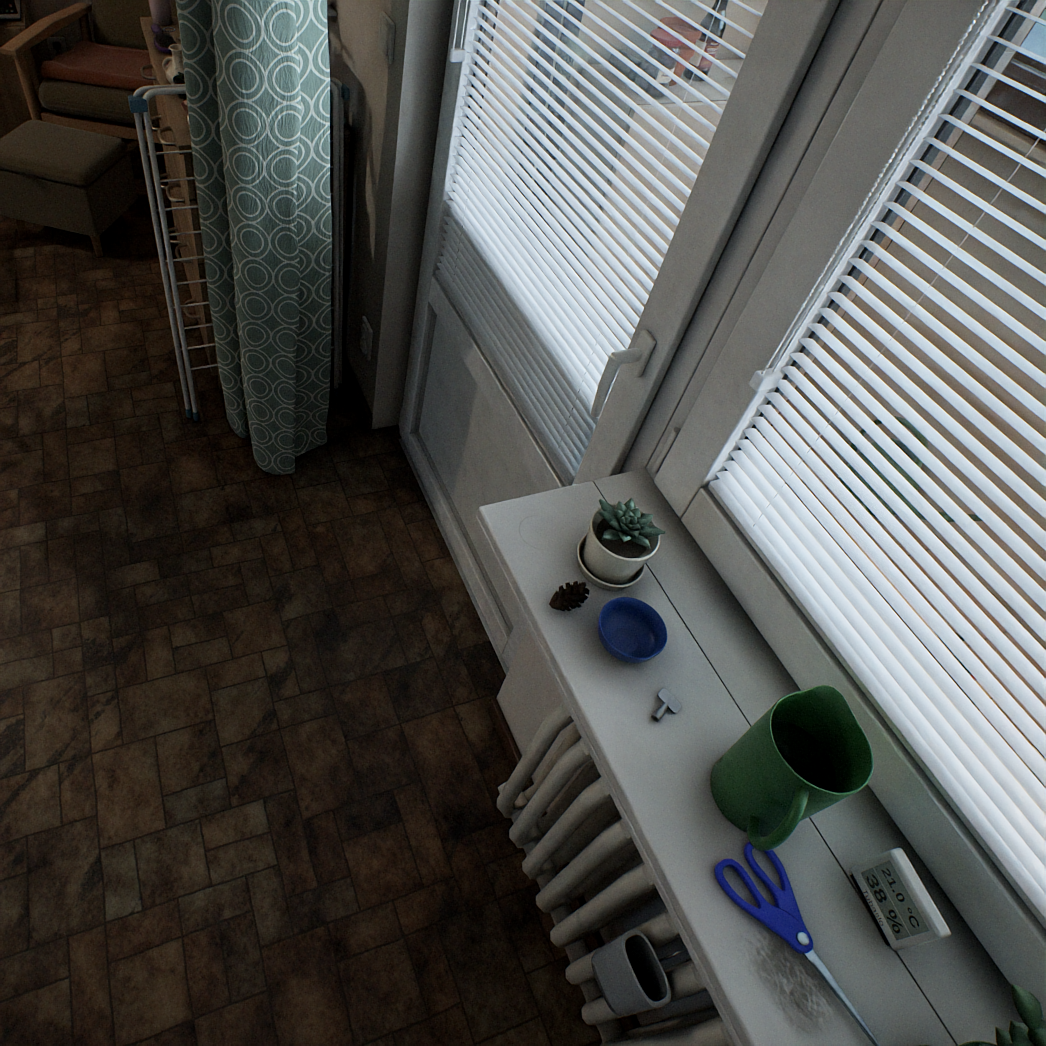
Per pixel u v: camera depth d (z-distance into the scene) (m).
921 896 0.728
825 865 0.818
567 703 0.951
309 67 1.437
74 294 2.740
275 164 1.515
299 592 1.994
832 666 0.880
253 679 1.819
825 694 0.787
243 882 1.523
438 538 2.156
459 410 1.963
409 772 1.705
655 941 0.975
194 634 1.883
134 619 1.894
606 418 1.244
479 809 1.664
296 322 1.811
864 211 0.732
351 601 1.991
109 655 1.823
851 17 0.728
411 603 2.004
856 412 0.804
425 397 2.201
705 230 0.943
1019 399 0.635
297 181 1.595
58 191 2.687
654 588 1.046
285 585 2.004
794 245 0.818
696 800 0.853
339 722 1.768
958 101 0.658
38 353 2.513
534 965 1.473
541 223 1.353
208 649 1.860
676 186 0.987
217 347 2.036
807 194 0.790
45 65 2.882
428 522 2.192
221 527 2.110
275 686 1.812
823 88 0.771
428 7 1.510
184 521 2.111
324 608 1.969
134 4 3.142
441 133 1.653
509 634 1.872
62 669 1.788
